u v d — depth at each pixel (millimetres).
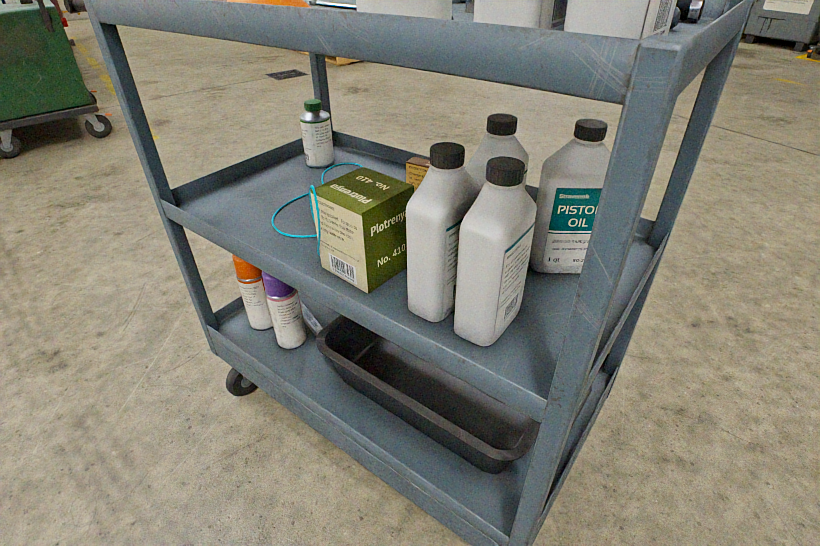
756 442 1029
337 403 896
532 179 2172
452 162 514
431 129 2746
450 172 525
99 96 3491
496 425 849
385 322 579
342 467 998
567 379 434
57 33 2333
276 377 916
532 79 319
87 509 918
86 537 872
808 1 4575
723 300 1441
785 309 1402
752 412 1096
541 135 2653
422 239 546
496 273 509
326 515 913
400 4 401
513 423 852
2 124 2352
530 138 2614
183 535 879
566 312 629
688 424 1073
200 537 877
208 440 1053
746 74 3912
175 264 1631
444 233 535
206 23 510
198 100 3328
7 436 1055
